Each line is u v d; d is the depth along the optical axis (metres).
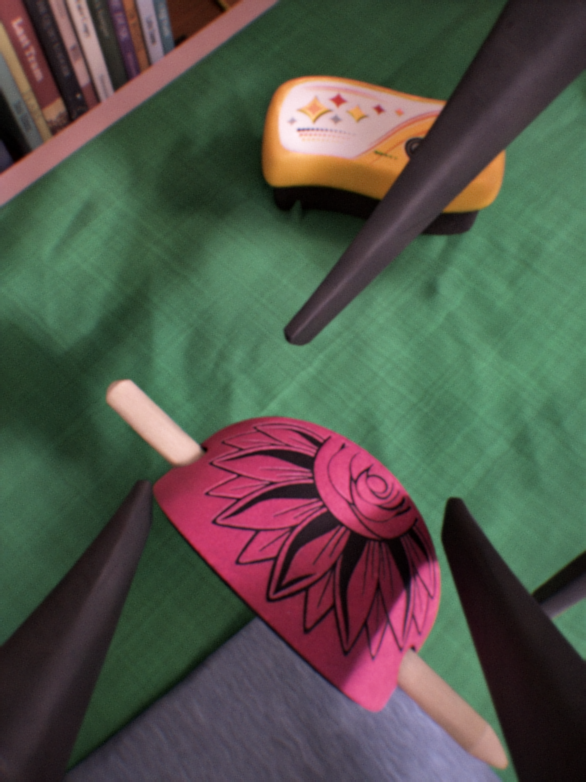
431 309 0.359
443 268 0.369
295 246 0.374
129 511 0.136
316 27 0.445
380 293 0.364
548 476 0.323
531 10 0.125
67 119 0.727
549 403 0.338
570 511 0.316
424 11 0.451
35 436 0.330
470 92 0.130
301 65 0.432
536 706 0.096
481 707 0.283
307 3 0.454
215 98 0.420
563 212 0.385
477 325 0.356
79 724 0.104
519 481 0.322
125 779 0.264
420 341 0.351
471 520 0.141
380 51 0.436
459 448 0.328
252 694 0.276
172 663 0.289
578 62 0.133
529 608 0.113
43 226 0.381
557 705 0.092
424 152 0.134
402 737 0.264
